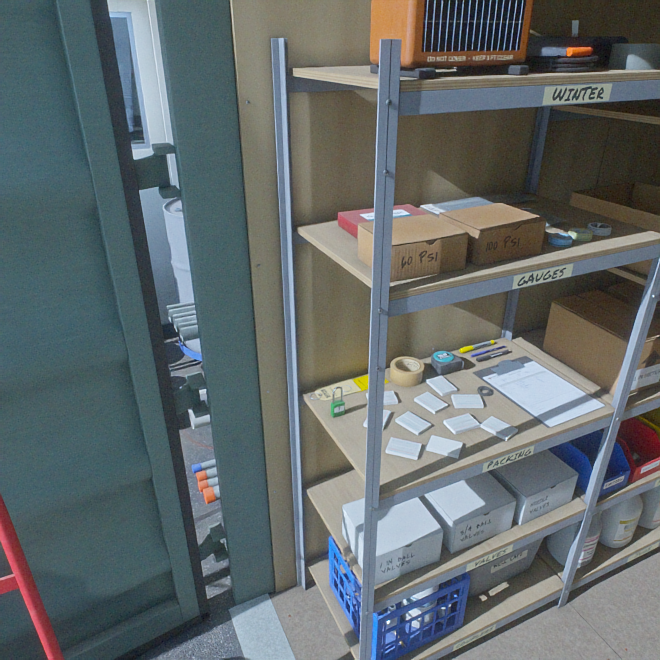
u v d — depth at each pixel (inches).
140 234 50.92
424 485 53.46
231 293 58.01
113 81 44.85
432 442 57.30
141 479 62.31
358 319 66.07
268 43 48.70
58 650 45.95
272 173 53.88
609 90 42.28
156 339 56.00
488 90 37.75
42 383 52.57
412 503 64.12
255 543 75.55
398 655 67.73
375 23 38.62
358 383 67.62
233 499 70.42
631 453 75.78
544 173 68.79
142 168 50.56
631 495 73.62
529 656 72.73
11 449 54.20
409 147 59.11
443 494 65.31
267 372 63.70
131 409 59.52
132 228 50.32
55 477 57.52
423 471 54.04
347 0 50.00
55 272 49.86
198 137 50.00
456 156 62.15
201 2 45.60
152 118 125.75
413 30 35.41
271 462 69.86
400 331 69.75
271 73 49.88
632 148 73.50
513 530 66.51
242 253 56.62
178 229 118.05
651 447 76.11
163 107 125.32
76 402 55.86
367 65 53.34
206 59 47.56
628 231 54.52
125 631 69.99
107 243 49.82
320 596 80.61
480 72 42.49
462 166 63.08
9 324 49.53
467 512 62.84
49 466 57.06
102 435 58.90
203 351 59.67
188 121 49.06
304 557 79.81
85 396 56.12
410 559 60.33
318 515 77.90
